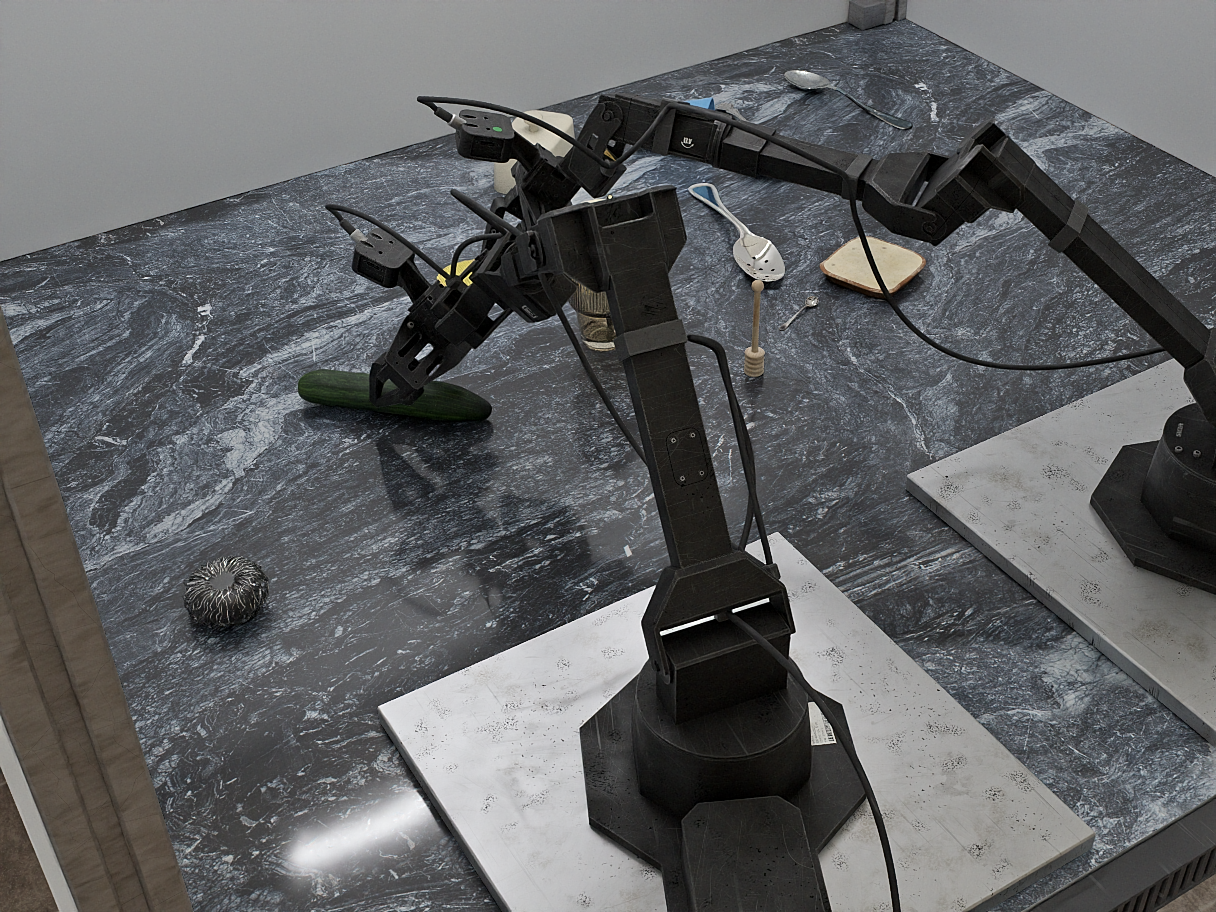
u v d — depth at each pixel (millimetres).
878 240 1757
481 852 1098
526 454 1486
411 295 1425
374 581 1350
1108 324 1639
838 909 1054
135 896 613
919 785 1137
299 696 1245
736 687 1082
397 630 1301
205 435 1521
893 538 1379
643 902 1062
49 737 536
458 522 1409
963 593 1321
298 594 1339
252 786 1173
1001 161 1233
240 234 1829
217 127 1844
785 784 1097
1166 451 1317
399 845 1127
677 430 1051
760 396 1551
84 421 1543
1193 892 1986
